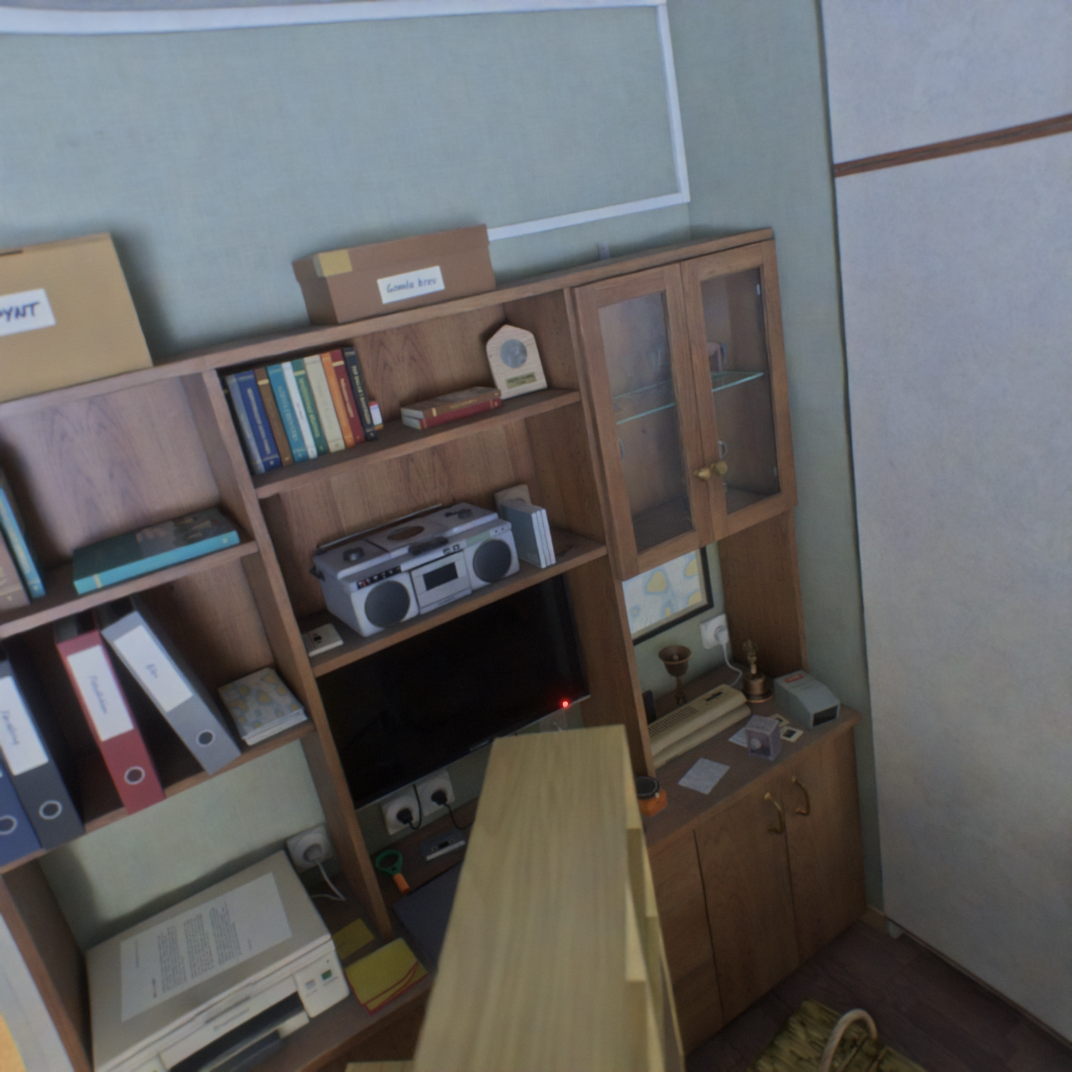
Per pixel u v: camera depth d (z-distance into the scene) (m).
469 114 1.730
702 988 2.009
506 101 1.767
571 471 1.801
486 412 1.634
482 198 1.780
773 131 1.779
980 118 1.393
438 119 1.698
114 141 1.411
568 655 1.971
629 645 1.860
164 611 1.575
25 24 1.310
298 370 1.483
